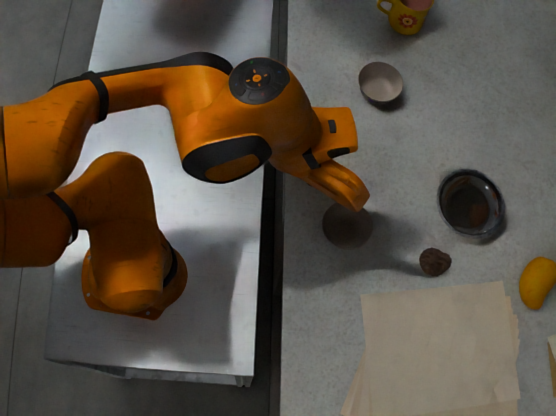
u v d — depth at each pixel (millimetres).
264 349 1994
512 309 1143
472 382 1090
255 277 1241
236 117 694
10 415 1863
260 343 2000
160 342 1185
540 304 1108
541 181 1244
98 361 1164
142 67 754
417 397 1077
